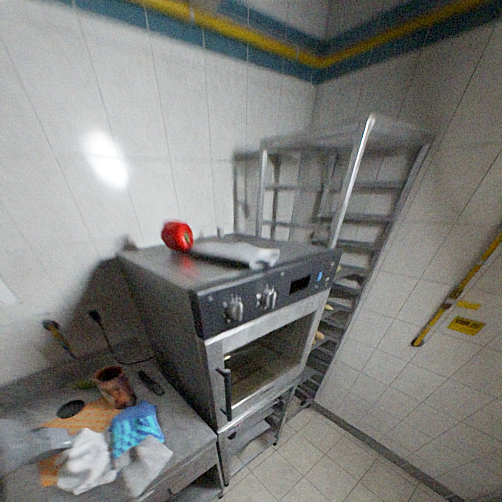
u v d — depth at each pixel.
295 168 1.058
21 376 0.836
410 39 0.680
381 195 0.911
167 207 0.815
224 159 0.842
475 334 0.896
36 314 0.754
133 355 1.070
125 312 0.944
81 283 0.784
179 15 0.558
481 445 1.080
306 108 0.925
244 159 0.887
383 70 0.750
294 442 1.710
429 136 0.699
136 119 0.637
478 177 0.708
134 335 1.034
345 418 1.719
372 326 1.205
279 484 1.473
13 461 0.329
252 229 1.105
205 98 0.705
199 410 0.943
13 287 0.679
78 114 0.568
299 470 1.541
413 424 1.303
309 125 0.977
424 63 0.682
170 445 0.705
